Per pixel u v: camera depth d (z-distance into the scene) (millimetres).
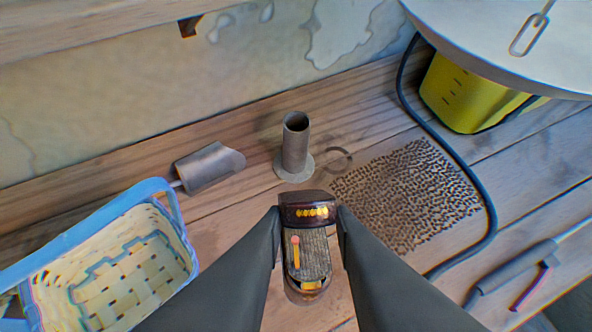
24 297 376
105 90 457
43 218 546
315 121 691
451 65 611
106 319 474
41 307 394
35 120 443
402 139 675
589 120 724
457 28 277
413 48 688
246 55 524
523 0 303
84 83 435
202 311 81
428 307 81
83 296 482
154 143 537
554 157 667
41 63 391
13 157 474
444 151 663
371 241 123
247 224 565
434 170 638
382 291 89
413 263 542
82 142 508
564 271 545
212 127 565
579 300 1155
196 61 489
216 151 608
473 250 546
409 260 544
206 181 596
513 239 571
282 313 494
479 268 542
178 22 427
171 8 224
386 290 89
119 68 441
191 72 500
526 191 623
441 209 548
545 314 1314
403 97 703
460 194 567
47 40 204
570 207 608
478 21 283
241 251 115
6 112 417
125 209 323
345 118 698
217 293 89
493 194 616
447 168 594
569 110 736
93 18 207
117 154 523
